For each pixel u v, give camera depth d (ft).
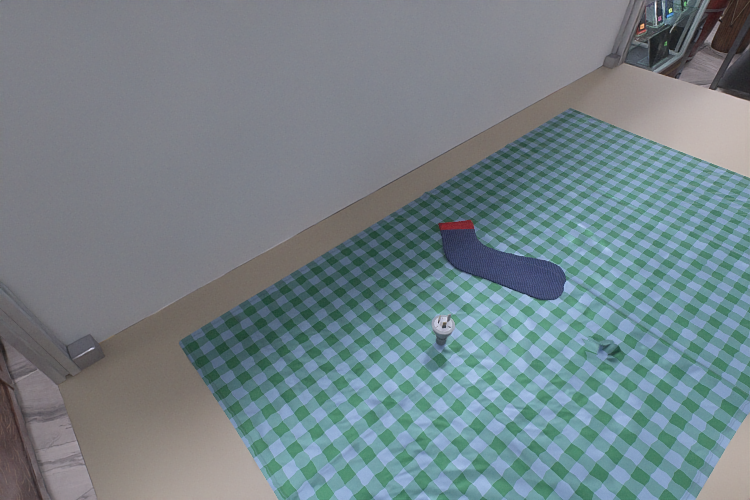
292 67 2.449
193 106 2.201
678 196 3.377
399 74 3.022
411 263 2.967
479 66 3.565
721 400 2.227
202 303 2.783
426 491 1.975
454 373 2.376
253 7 2.133
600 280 2.811
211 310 2.741
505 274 2.841
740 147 3.823
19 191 1.902
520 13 3.543
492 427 2.160
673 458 2.040
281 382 2.376
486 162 3.779
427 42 3.033
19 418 4.763
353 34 2.597
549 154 3.835
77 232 2.160
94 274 2.339
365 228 3.235
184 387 2.376
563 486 1.961
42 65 1.721
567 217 3.246
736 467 2.007
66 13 1.684
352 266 2.965
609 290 2.751
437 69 3.250
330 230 3.231
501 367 2.398
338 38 2.544
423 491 1.975
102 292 2.427
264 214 2.901
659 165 3.669
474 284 2.820
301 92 2.577
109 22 1.788
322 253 3.065
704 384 2.284
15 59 1.658
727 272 2.824
